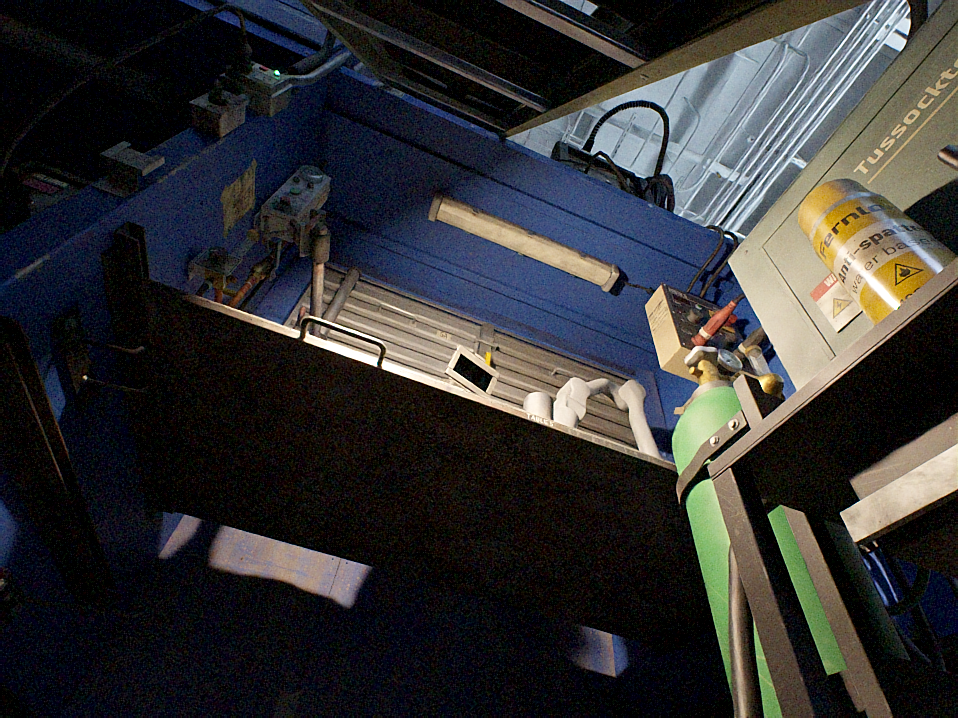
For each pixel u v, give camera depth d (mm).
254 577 1373
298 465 1020
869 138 532
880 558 925
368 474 1014
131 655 1166
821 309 514
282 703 1207
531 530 1089
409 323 1631
